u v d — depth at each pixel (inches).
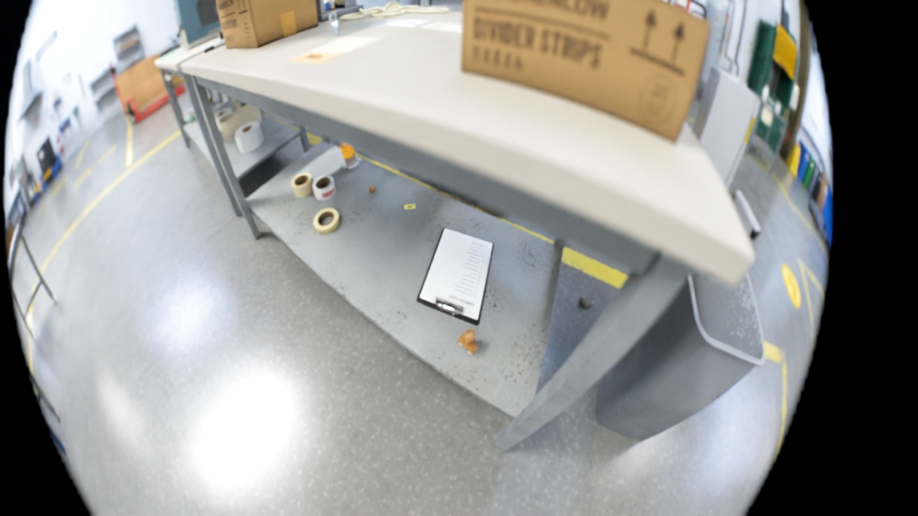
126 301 35.84
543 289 33.02
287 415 28.57
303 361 34.21
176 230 52.58
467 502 22.04
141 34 181.14
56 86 85.06
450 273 35.59
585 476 21.49
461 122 8.59
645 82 7.74
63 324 23.34
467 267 36.17
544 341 27.96
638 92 8.08
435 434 27.88
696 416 20.46
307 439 26.75
